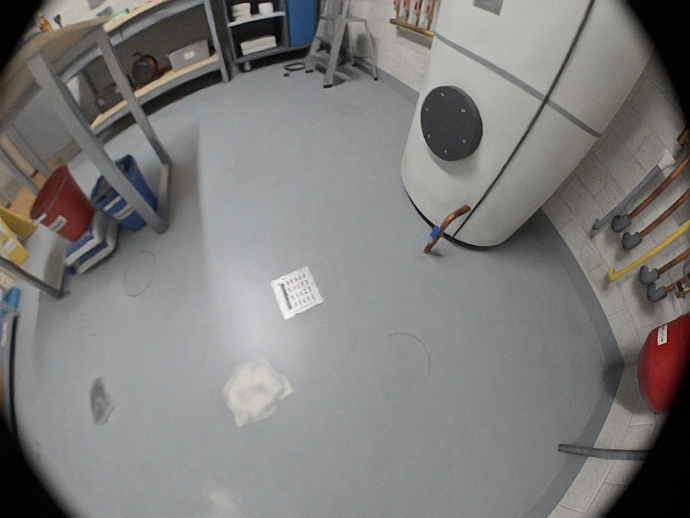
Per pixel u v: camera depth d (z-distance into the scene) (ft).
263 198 2.870
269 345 1.987
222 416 1.606
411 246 2.539
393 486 1.313
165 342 1.899
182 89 5.381
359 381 1.840
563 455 1.081
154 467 1.175
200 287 2.243
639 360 0.668
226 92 4.762
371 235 2.606
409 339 2.026
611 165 1.221
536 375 1.695
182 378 1.738
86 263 2.108
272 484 1.313
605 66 0.429
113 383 1.542
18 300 1.615
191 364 1.823
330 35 4.738
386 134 3.634
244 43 4.905
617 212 1.181
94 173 3.498
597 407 1.196
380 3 3.416
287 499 1.242
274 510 1.166
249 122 3.855
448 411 1.649
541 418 1.424
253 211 2.764
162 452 1.293
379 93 4.523
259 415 1.650
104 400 1.399
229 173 3.128
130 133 4.246
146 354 1.799
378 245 2.541
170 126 4.090
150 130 2.610
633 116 0.715
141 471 1.100
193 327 2.017
